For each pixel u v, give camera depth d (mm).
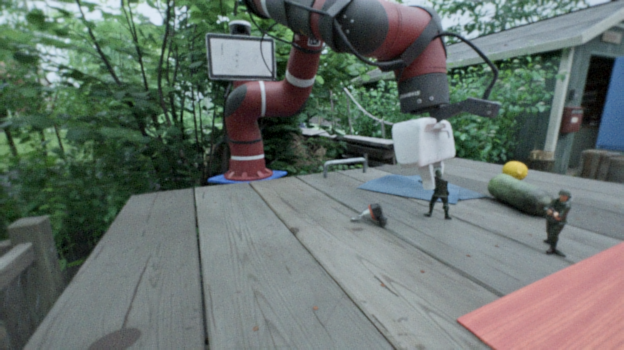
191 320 247
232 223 466
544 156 3813
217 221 475
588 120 6181
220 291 287
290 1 458
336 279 310
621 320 240
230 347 218
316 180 754
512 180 533
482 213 496
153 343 223
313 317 250
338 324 241
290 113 1030
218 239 407
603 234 412
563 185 675
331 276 319
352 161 808
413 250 368
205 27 2931
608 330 229
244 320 247
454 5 14940
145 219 488
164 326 241
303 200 585
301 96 979
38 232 506
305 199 592
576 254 353
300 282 302
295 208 537
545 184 684
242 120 995
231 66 1011
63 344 225
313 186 698
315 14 431
